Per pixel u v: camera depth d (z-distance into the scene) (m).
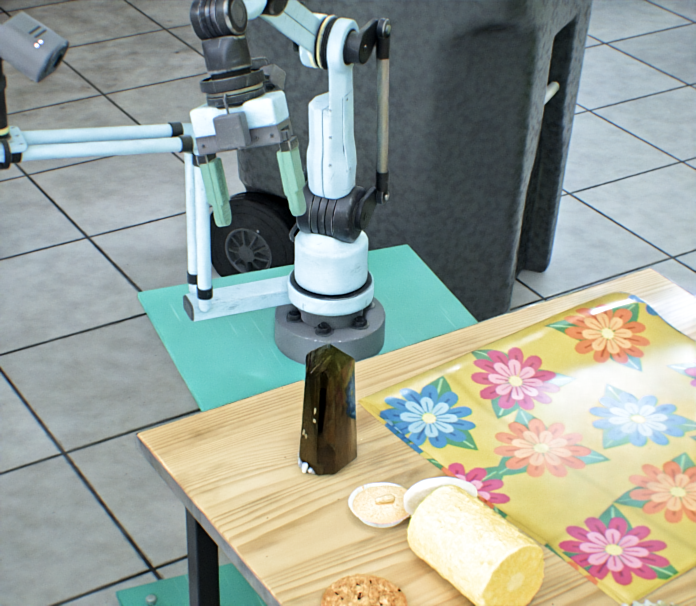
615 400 1.857
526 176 3.228
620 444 1.779
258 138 1.621
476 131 3.081
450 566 1.522
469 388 1.857
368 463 1.742
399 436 1.787
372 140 3.118
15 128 1.867
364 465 1.738
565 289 3.585
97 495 2.878
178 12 5.129
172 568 2.704
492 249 3.266
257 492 1.691
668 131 4.377
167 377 3.228
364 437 1.785
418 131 3.057
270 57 3.128
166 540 2.770
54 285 3.549
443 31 2.919
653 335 1.979
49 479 2.917
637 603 1.544
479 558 1.496
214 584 1.869
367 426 1.804
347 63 1.926
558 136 3.417
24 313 3.439
